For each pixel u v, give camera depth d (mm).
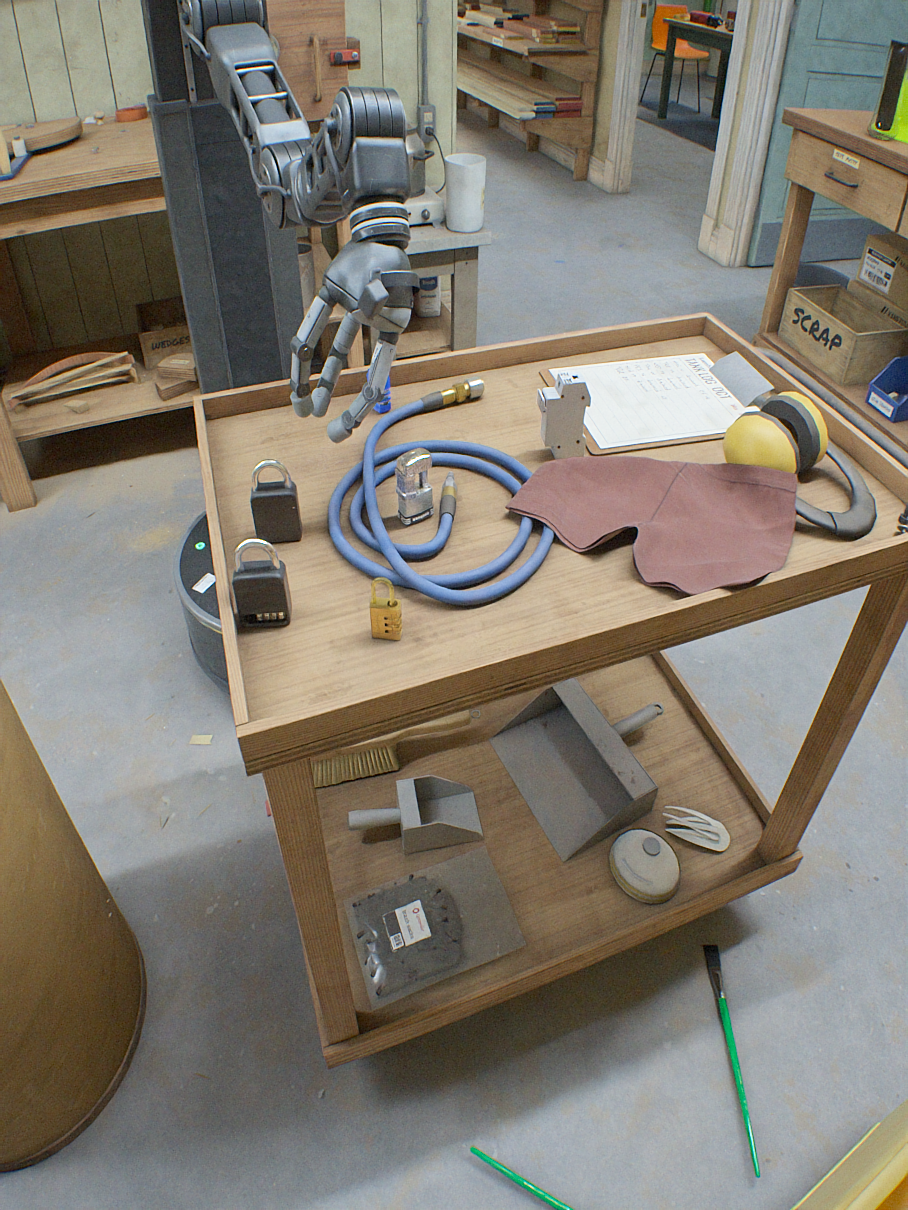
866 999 1227
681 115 6660
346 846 1264
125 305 2631
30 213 1771
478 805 1323
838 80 3266
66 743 1597
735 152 3465
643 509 857
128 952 1180
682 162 5304
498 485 901
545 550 795
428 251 2331
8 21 2006
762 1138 1082
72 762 1563
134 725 1637
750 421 858
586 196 4559
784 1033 1193
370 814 1239
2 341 2534
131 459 2396
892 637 923
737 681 1748
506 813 1313
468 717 1366
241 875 1392
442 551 810
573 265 3673
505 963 1128
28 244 2393
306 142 884
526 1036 1198
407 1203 1028
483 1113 1116
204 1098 1119
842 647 1829
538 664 676
